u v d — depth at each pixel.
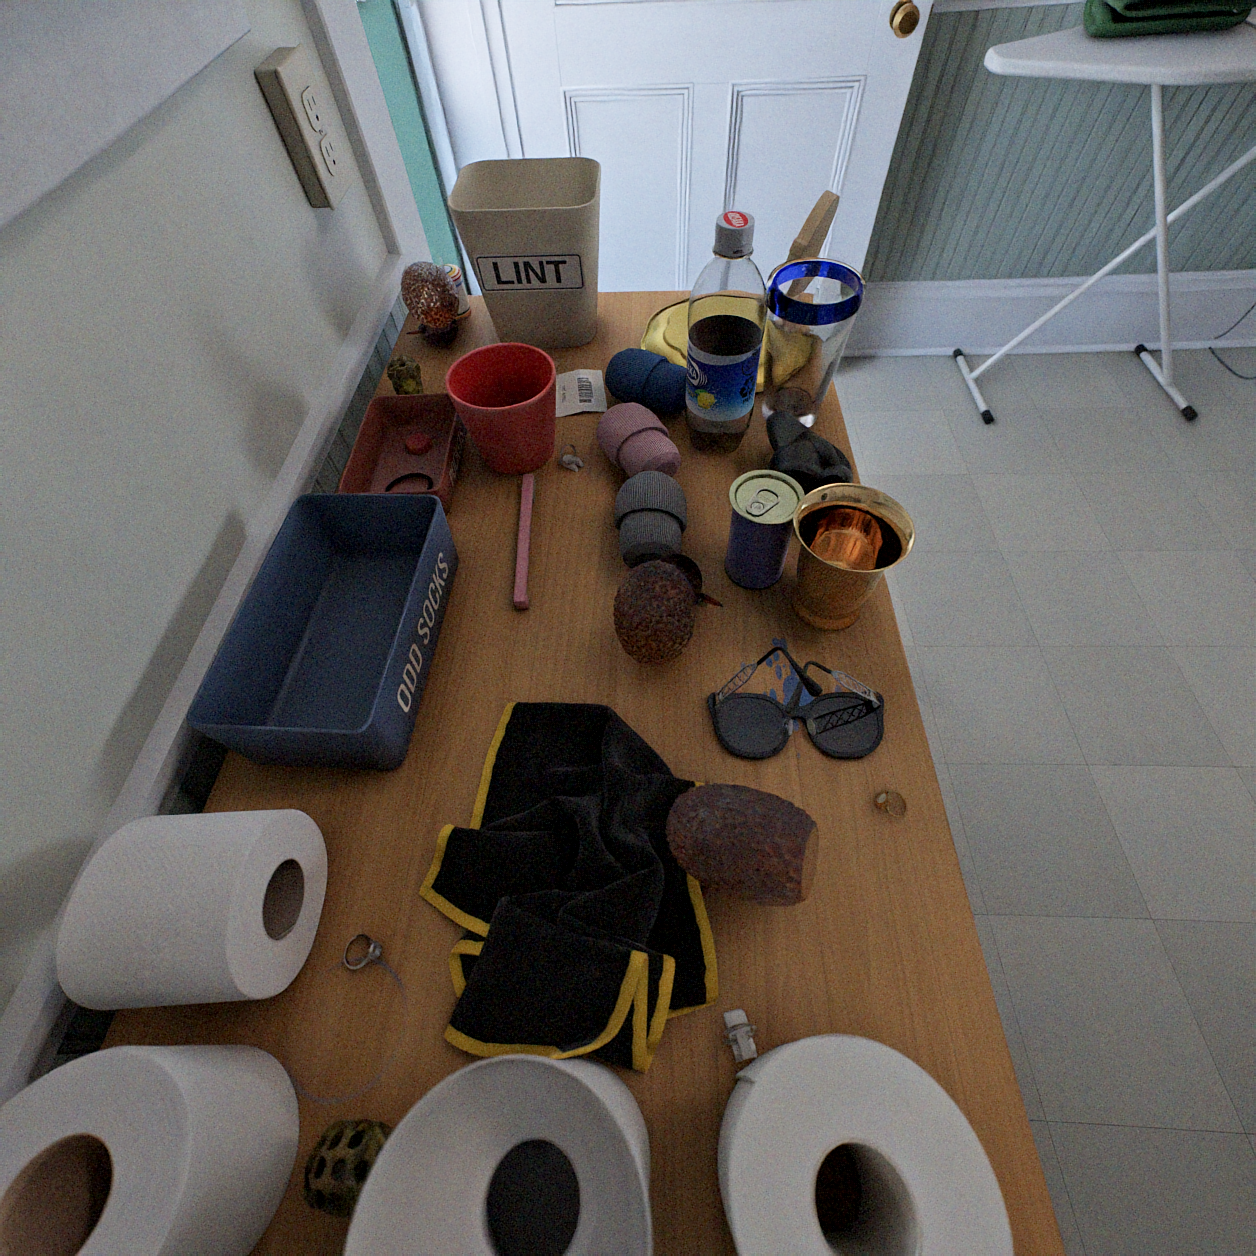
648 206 1.783
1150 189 1.832
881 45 1.481
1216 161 1.777
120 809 0.427
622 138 1.650
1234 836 1.280
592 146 1.667
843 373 2.199
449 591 0.566
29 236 0.377
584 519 0.622
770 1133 0.275
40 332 0.382
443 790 0.471
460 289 0.809
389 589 0.578
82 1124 0.287
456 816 0.459
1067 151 1.758
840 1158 0.344
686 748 0.483
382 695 0.433
